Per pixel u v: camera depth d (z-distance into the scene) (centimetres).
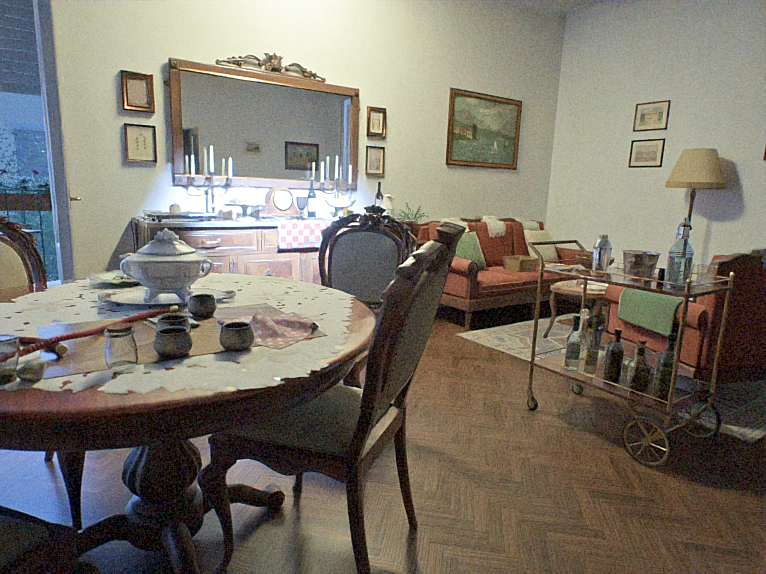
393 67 431.1
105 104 316.7
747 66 411.5
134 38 319.2
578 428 255.8
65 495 187.4
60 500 184.4
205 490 143.9
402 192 460.3
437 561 160.5
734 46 417.7
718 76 429.0
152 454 150.9
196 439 231.6
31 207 452.1
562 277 486.9
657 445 241.0
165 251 154.0
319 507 185.6
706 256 448.4
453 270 430.6
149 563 155.5
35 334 123.1
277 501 182.7
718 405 289.1
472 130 494.3
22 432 90.1
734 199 427.0
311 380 115.7
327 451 136.9
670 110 462.8
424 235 470.7
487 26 482.1
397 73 434.4
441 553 164.2
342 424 142.5
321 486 198.6
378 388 123.6
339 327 138.5
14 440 90.3
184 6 332.0
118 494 189.1
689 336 269.4
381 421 156.9
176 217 308.4
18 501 183.0
